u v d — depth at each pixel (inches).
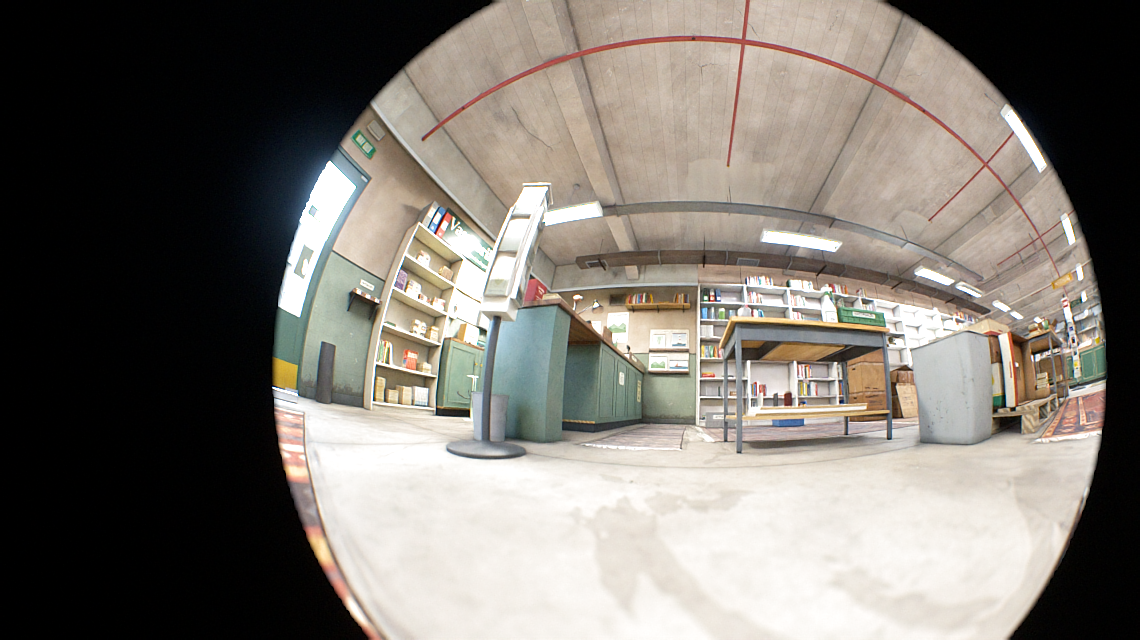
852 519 15.20
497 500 16.55
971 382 27.29
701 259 169.75
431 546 6.71
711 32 30.71
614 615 7.04
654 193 125.76
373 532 3.86
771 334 56.59
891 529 11.84
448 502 12.69
